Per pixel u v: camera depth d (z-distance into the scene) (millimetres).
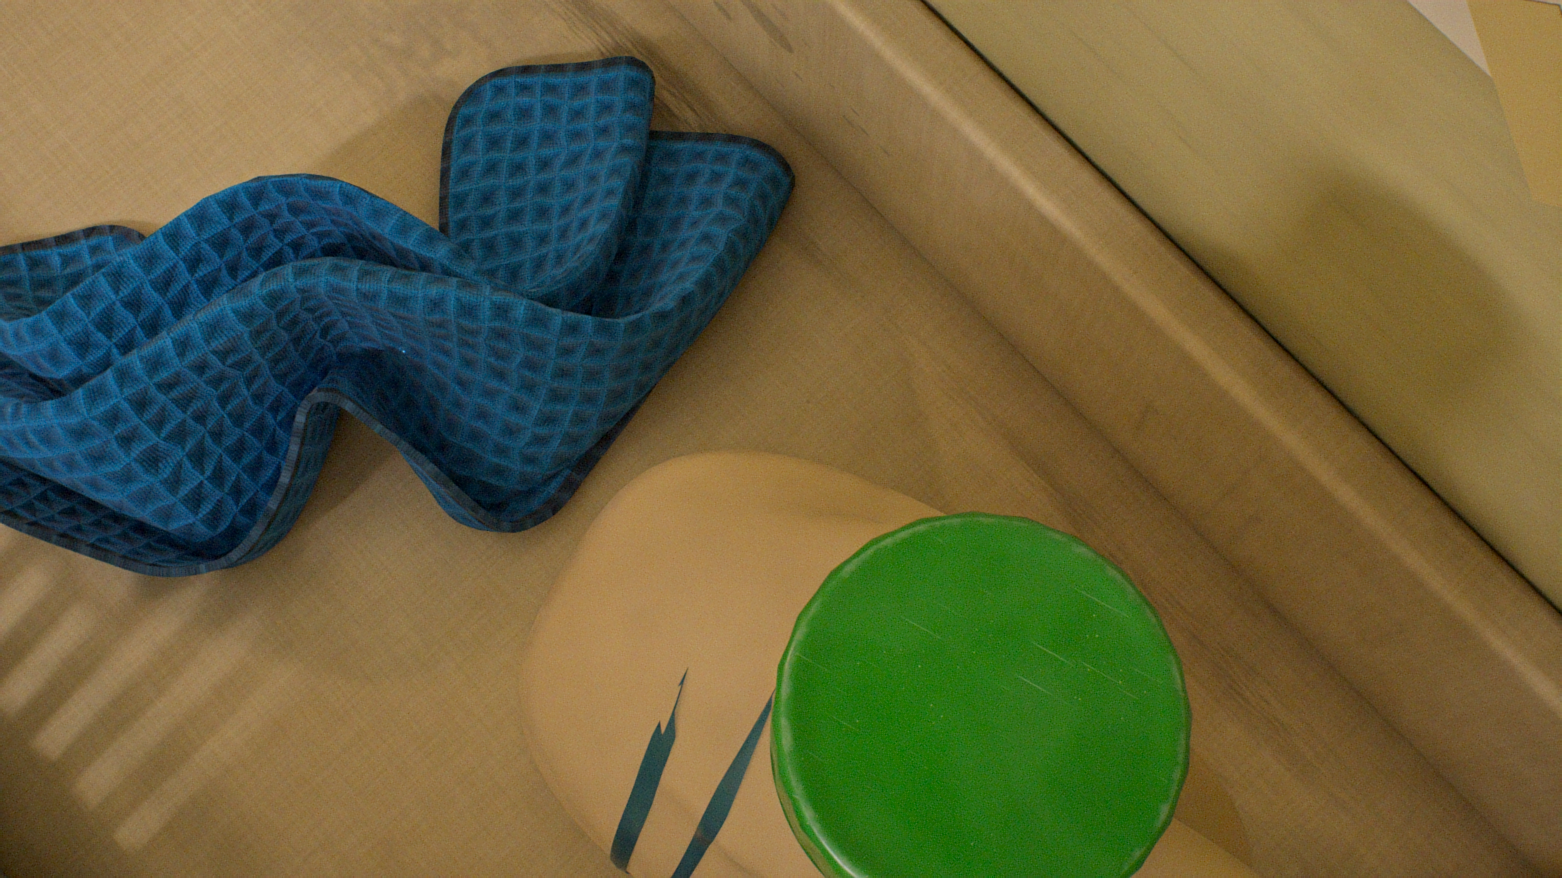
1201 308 434
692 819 307
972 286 524
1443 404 394
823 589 249
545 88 546
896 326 538
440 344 493
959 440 529
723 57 562
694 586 318
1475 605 415
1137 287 436
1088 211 441
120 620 516
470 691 510
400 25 565
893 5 456
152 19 566
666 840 316
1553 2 273
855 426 530
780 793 265
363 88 559
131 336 494
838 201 549
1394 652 464
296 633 515
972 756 243
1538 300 337
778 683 246
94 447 476
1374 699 500
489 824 500
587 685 322
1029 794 241
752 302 540
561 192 527
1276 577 494
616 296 522
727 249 509
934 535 250
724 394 533
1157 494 525
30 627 515
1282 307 422
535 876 497
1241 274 427
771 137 554
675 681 310
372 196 490
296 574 519
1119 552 520
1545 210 316
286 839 500
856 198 549
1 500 500
